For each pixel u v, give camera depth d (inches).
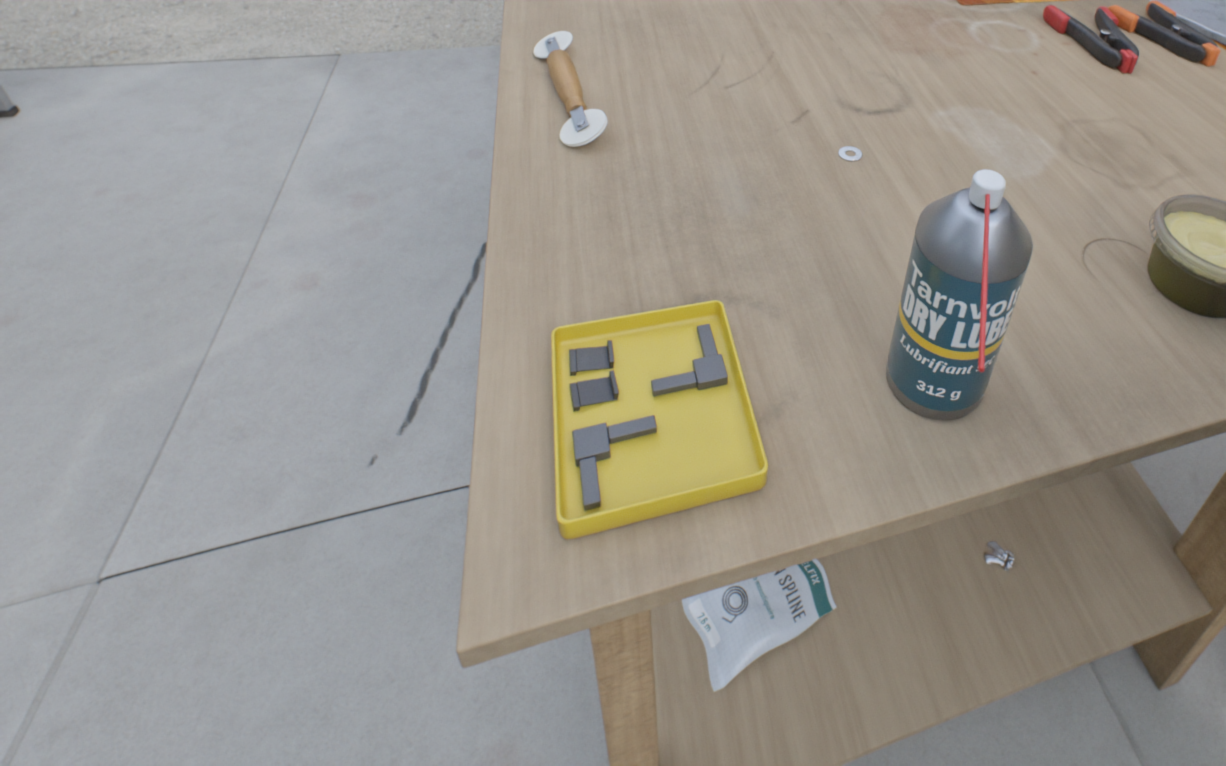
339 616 42.06
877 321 20.56
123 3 96.13
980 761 39.60
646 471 16.00
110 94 79.92
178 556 43.91
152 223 65.19
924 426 17.89
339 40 94.42
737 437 16.93
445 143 79.13
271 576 43.41
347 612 42.25
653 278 20.98
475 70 92.01
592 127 25.72
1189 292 21.79
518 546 14.58
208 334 56.41
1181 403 19.27
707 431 16.97
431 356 56.82
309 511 46.52
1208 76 35.92
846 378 18.83
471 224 69.34
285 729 37.98
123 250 62.38
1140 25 38.95
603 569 14.39
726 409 17.52
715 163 25.81
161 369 53.66
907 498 16.30
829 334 19.98
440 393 54.27
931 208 16.56
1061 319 21.35
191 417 50.89
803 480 16.39
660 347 18.81
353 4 102.89
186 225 65.38
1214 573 38.28
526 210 22.74
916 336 16.97
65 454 48.24
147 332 56.08
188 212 66.71
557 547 14.64
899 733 32.69
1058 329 21.02
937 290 15.96
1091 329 21.15
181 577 43.05
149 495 46.55
